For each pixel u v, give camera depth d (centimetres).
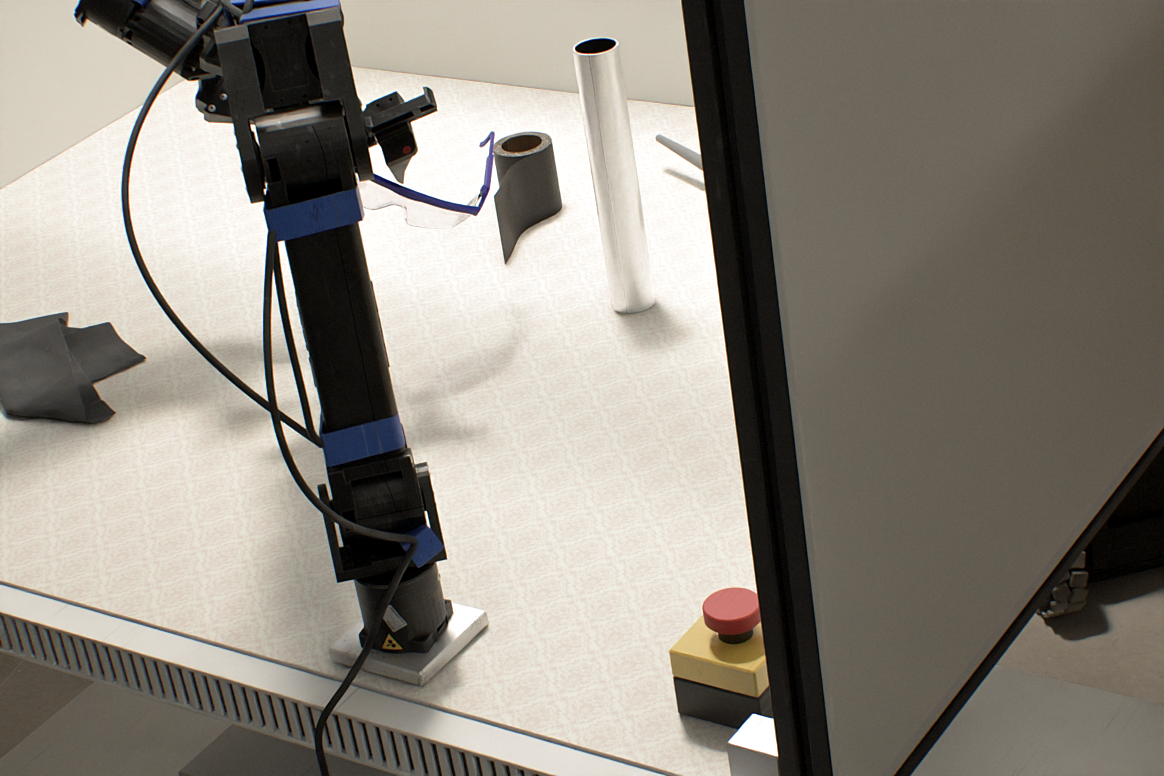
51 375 226.1
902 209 149.7
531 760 168.1
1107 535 311.5
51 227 258.0
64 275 247.0
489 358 219.0
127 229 173.9
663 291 225.7
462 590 187.1
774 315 140.2
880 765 160.6
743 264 140.7
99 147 275.6
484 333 223.4
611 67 211.5
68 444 216.0
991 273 162.4
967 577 167.4
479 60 275.3
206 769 248.7
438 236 242.7
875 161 145.6
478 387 214.6
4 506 208.0
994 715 263.4
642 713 170.5
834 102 140.1
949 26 150.9
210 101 218.7
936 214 153.8
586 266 232.4
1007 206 162.8
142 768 276.4
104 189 264.9
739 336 142.4
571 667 176.4
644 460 200.0
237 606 189.5
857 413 149.1
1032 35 161.6
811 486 145.6
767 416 145.5
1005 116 160.1
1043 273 169.7
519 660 178.0
